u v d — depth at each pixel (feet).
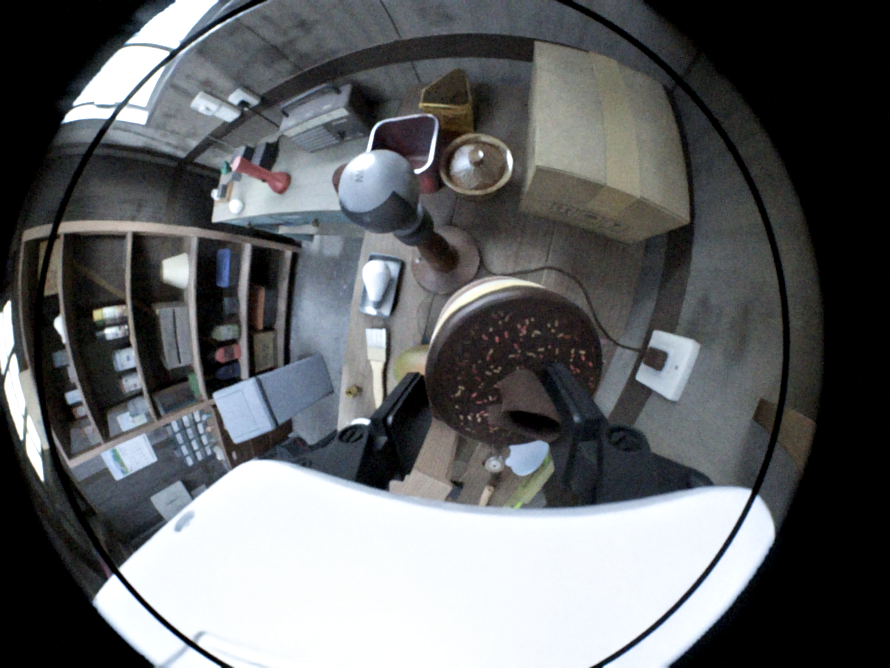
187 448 3.625
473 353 0.267
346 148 1.513
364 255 1.466
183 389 3.675
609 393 1.001
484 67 0.755
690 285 0.490
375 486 0.203
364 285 1.456
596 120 0.435
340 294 4.810
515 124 0.919
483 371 0.274
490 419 0.265
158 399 3.007
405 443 0.238
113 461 1.647
